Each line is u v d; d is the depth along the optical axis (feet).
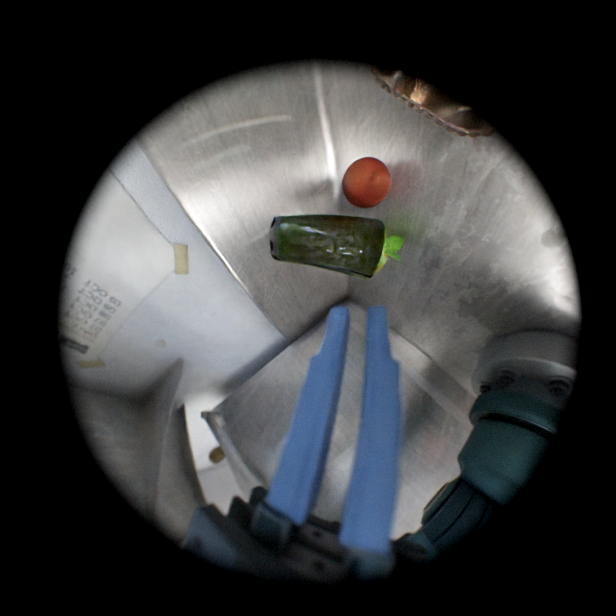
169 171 0.181
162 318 0.503
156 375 0.594
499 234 0.203
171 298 0.497
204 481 1.988
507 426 0.174
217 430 0.732
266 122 0.227
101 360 0.301
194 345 0.720
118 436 0.290
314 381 0.171
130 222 0.226
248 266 0.566
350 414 0.753
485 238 0.244
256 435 0.769
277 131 0.265
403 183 0.336
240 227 0.441
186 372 0.763
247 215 0.428
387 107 0.164
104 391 0.336
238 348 1.002
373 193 0.325
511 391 0.209
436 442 0.522
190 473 0.509
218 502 1.779
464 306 0.437
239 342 0.977
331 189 0.550
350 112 0.228
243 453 0.701
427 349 0.798
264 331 1.092
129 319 0.373
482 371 0.363
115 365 0.370
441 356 0.713
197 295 0.590
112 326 0.314
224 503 1.861
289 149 0.333
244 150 0.264
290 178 0.419
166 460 0.451
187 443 0.639
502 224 0.182
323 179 0.493
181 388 0.788
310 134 0.319
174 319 0.555
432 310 0.605
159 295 0.446
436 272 0.472
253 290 0.658
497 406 0.223
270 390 0.948
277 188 0.422
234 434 0.788
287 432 0.757
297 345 1.193
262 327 1.052
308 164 0.411
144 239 0.293
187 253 0.452
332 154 0.409
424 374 0.764
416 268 0.547
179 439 0.641
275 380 0.987
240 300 0.794
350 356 0.971
